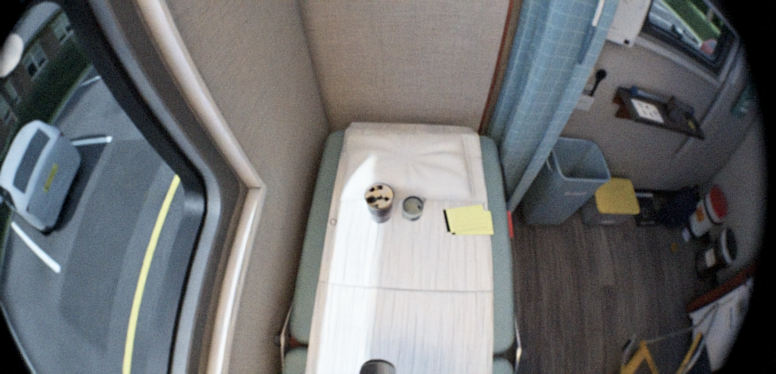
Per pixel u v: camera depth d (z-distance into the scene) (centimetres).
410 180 90.4
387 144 96.4
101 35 22.9
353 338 72.2
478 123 124.7
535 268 153.6
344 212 92.9
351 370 67.3
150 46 30.0
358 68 107.3
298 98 95.0
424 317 74.0
